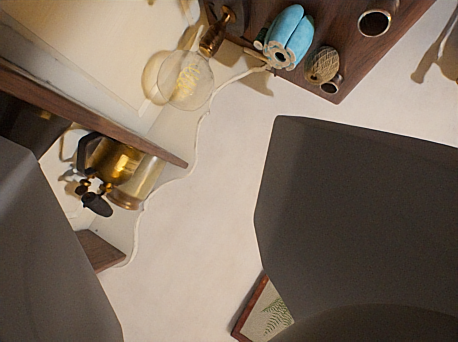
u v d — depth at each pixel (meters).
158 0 0.396
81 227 0.526
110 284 0.805
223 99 0.840
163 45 0.463
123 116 0.456
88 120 0.214
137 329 0.779
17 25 0.249
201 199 0.807
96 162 0.349
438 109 0.763
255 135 0.813
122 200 0.464
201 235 0.793
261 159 0.802
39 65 0.281
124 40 0.376
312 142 0.058
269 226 0.089
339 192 0.055
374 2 0.301
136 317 0.784
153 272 0.795
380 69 0.796
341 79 0.475
